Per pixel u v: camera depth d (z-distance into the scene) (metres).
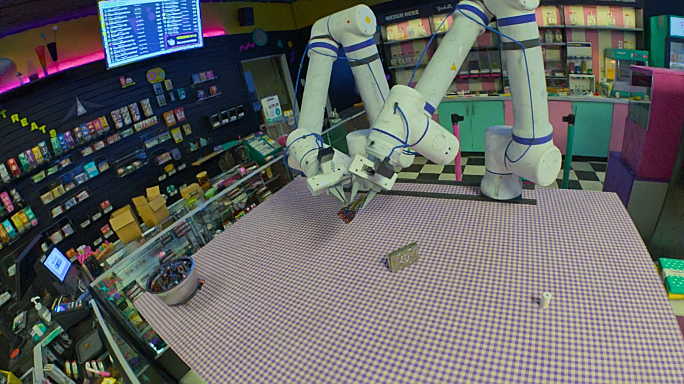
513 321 0.607
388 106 0.666
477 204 1.137
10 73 1.244
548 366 0.465
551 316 0.575
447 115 3.647
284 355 0.679
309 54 1.048
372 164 0.699
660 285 0.482
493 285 0.735
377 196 1.406
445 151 0.724
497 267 0.793
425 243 0.993
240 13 3.377
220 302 0.915
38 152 1.535
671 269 0.796
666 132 0.905
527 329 0.571
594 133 2.660
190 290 0.912
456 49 0.763
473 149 3.692
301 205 1.499
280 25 4.267
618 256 0.642
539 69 0.691
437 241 0.986
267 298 0.900
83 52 1.843
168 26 2.322
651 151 1.006
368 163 0.697
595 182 2.453
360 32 0.924
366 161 0.696
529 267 0.749
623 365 0.375
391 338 0.670
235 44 3.559
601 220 0.811
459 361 0.559
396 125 0.655
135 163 2.467
